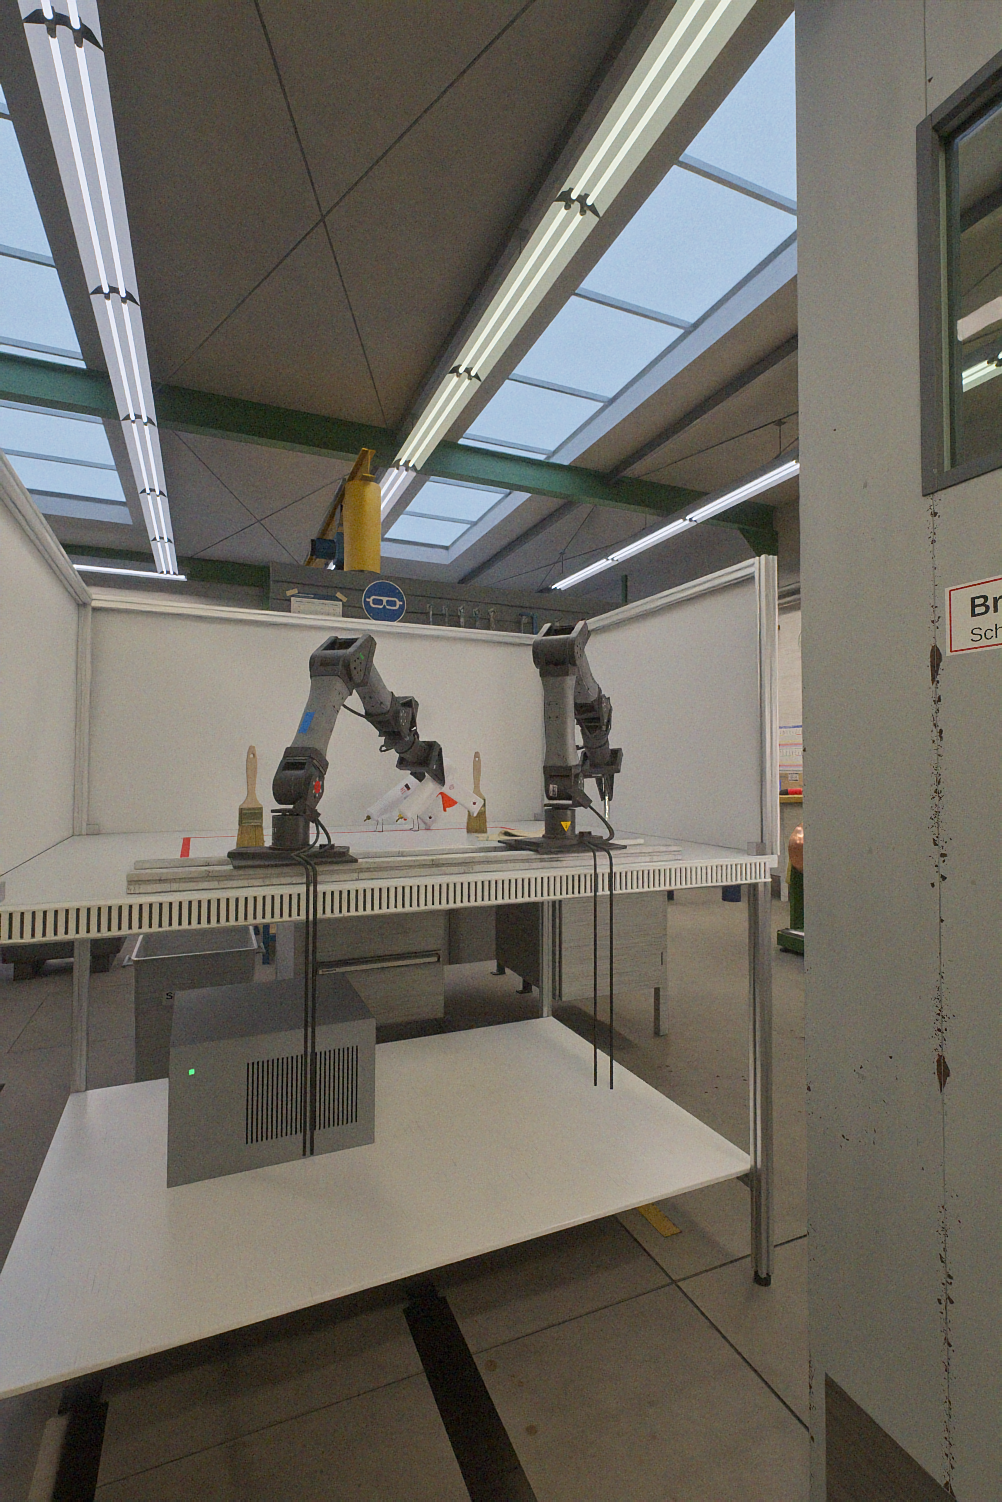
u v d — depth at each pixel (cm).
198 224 395.1
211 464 709.1
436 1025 285.9
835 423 95.1
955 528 79.6
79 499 863.2
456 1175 142.5
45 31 253.3
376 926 230.2
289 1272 115.0
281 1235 124.0
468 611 316.8
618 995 324.5
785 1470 105.2
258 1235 124.0
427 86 314.4
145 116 329.5
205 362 530.0
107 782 186.7
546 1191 137.2
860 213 92.0
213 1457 106.8
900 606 85.7
